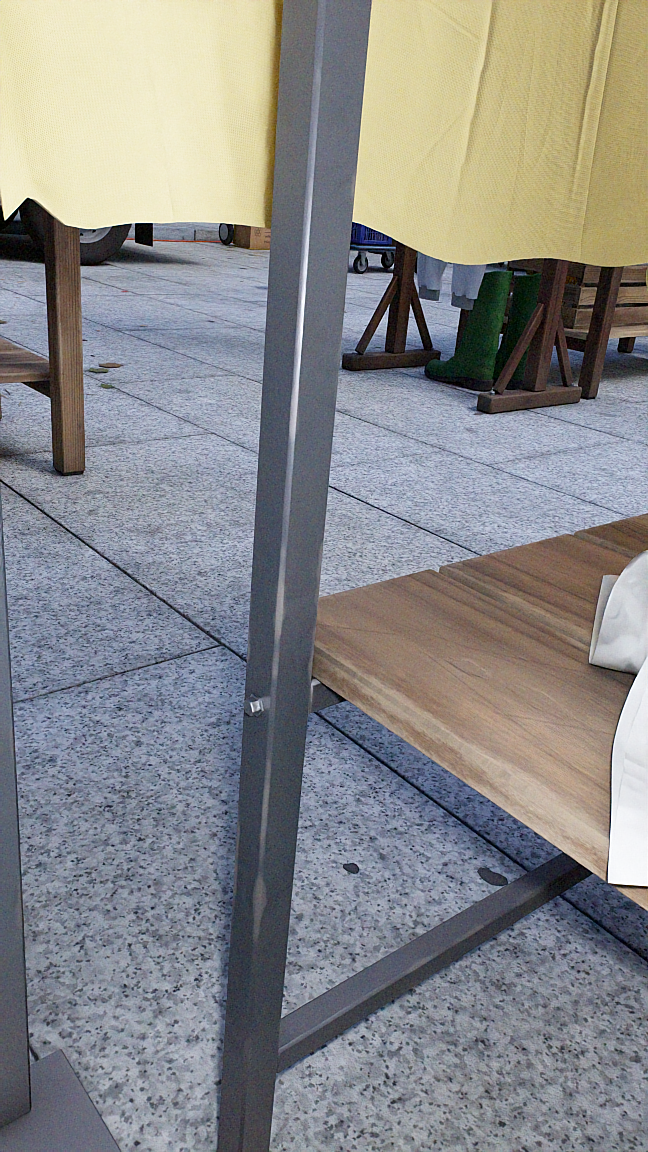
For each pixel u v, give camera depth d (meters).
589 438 2.554
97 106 0.406
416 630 0.485
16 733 1.039
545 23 0.555
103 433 2.196
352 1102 0.661
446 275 6.928
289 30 0.348
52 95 0.401
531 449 2.393
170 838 0.898
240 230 7.723
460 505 1.918
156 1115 0.640
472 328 2.988
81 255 5.405
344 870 0.877
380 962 0.633
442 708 0.415
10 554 1.497
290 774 0.474
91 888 0.829
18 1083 0.612
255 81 0.427
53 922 0.790
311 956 0.778
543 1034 0.727
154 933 0.787
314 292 0.375
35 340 3.199
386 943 0.798
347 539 1.684
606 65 0.603
